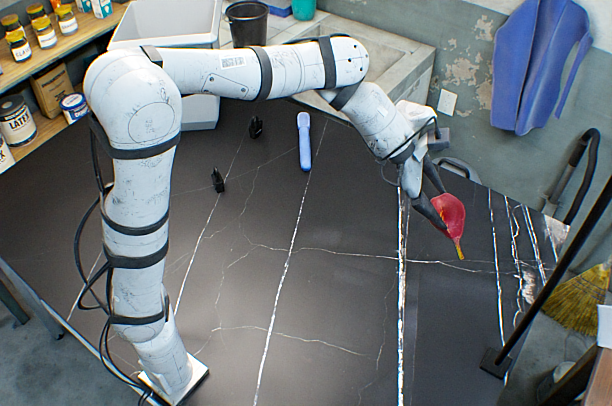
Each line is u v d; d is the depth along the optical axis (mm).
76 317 1146
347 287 1204
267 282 1217
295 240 1305
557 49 1616
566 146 1863
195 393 1022
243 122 1650
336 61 654
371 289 1199
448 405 993
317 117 1663
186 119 1570
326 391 1024
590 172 1627
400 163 795
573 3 1463
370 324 1133
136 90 470
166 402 1007
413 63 1880
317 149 1550
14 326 2060
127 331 775
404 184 789
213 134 1609
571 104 1740
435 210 837
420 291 1191
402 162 794
